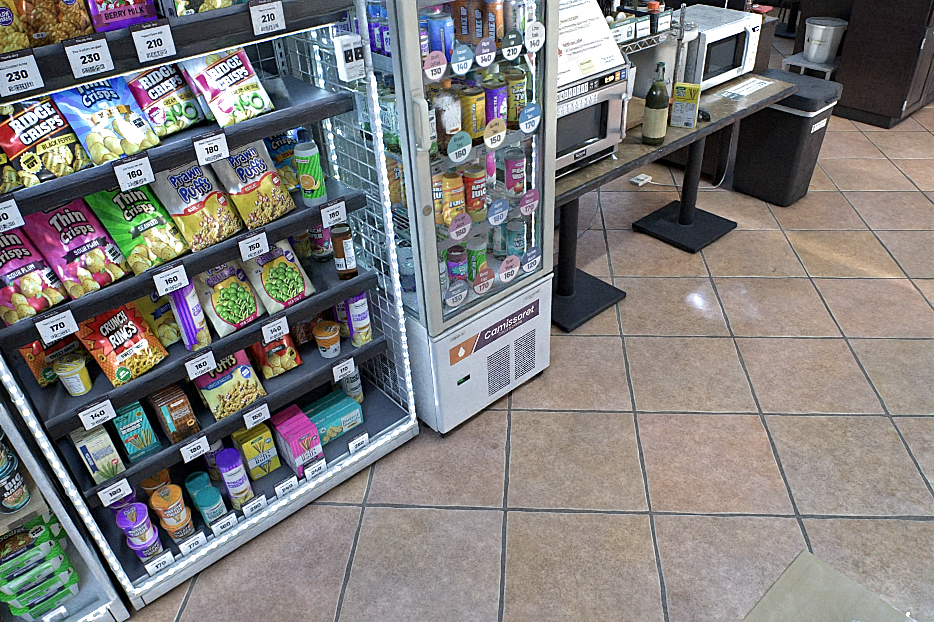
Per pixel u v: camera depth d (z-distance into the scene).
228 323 1.863
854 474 2.222
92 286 1.572
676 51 2.742
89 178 1.437
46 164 1.413
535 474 2.288
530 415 2.513
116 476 1.796
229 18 1.425
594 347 2.812
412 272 2.230
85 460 1.721
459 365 2.272
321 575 2.013
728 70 3.153
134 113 1.523
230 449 2.048
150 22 1.325
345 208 1.909
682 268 3.260
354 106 2.339
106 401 1.670
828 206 3.698
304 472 2.177
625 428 2.439
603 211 3.752
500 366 2.436
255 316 1.920
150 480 1.985
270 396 2.032
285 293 1.951
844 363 2.663
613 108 2.417
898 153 4.221
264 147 1.840
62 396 1.711
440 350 2.176
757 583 1.927
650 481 2.242
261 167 1.804
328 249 2.155
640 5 2.628
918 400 2.480
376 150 1.812
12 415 1.892
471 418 2.513
